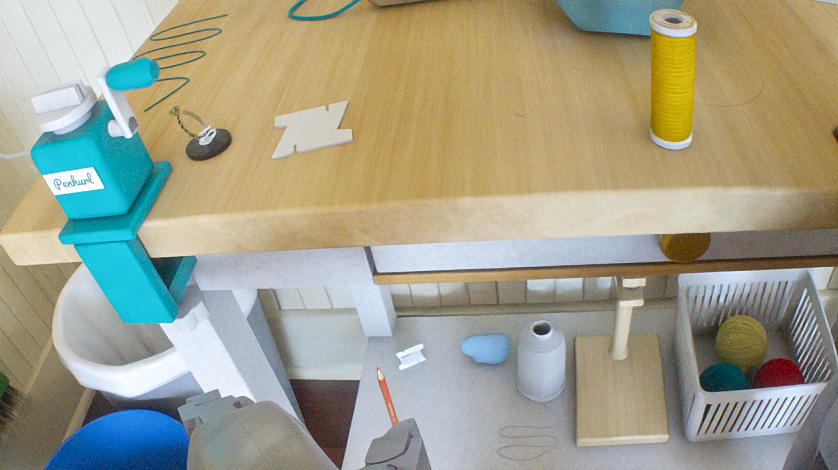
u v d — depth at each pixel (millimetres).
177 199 308
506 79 305
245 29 435
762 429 628
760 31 282
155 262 347
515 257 346
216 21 464
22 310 1149
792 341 688
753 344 667
